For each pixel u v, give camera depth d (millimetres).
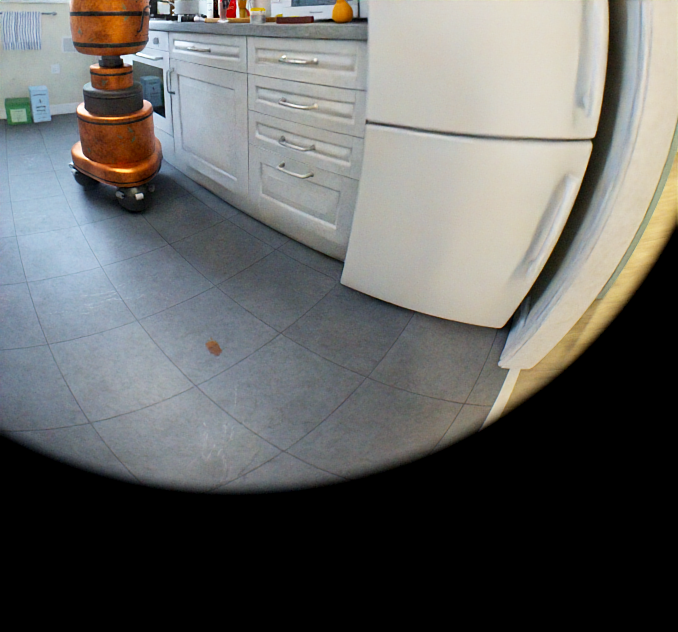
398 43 647
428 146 563
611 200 138
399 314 485
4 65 2225
